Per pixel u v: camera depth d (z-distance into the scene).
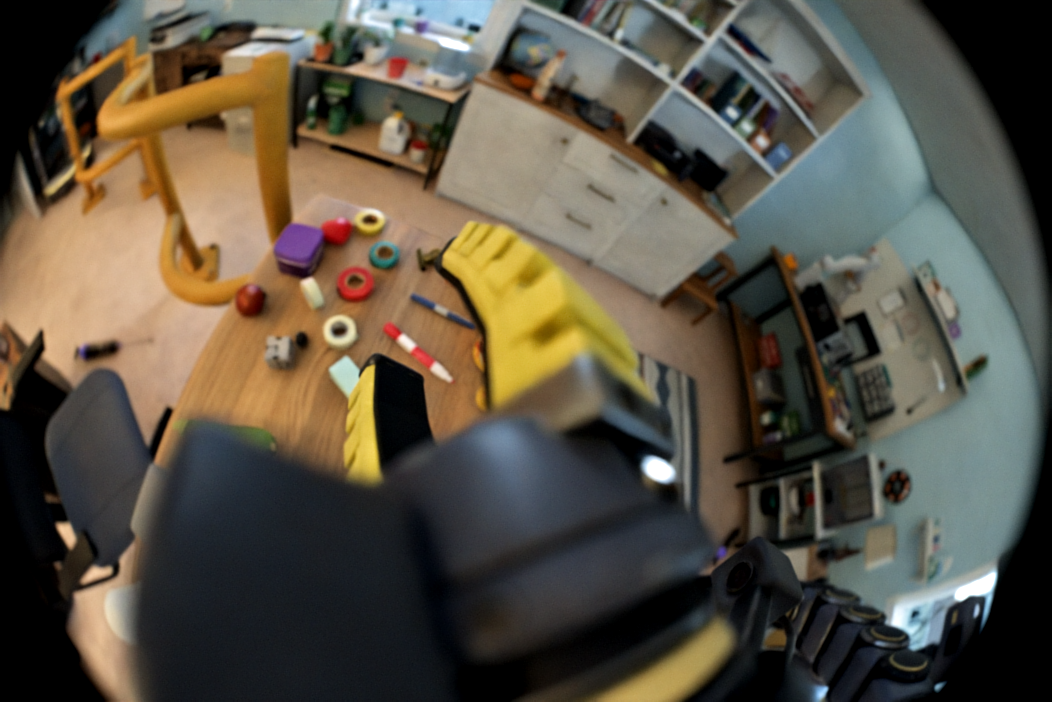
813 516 1.477
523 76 1.214
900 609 0.500
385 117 1.728
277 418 0.421
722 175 1.539
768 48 0.798
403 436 0.084
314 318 0.512
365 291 0.556
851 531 1.143
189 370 0.892
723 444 1.934
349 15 1.064
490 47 1.283
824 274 1.952
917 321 1.047
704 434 1.887
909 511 0.786
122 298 0.773
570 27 1.117
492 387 0.052
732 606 0.065
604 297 2.008
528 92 1.240
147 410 0.732
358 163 1.690
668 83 1.128
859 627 0.081
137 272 0.850
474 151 1.500
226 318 0.435
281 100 0.406
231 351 0.421
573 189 1.603
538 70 1.369
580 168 1.480
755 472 1.983
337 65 1.105
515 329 0.051
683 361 2.089
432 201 1.780
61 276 0.491
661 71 1.065
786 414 1.888
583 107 1.256
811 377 1.424
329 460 0.433
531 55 1.140
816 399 1.351
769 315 2.410
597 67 1.291
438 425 0.530
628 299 2.106
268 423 0.411
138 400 0.718
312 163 1.552
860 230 1.481
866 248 1.544
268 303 0.482
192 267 0.976
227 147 1.329
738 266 2.216
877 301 1.409
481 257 0.074
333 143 1.674
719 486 1.762
